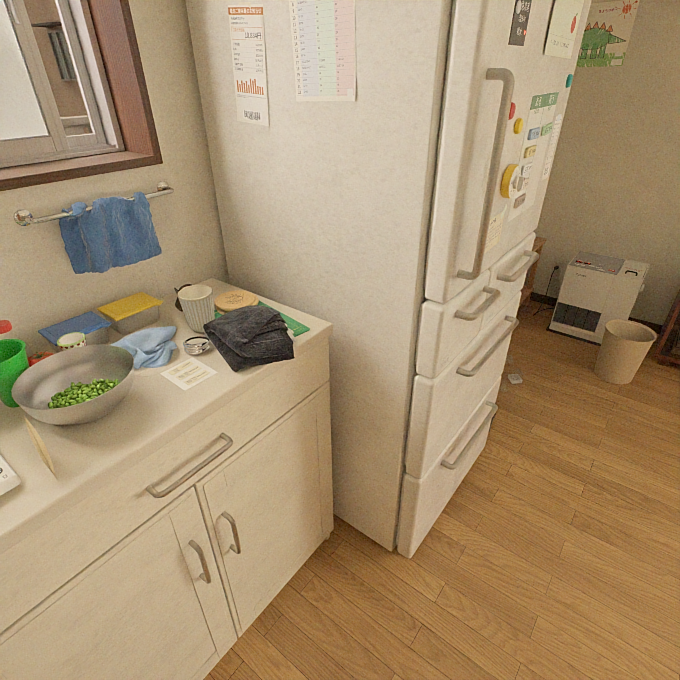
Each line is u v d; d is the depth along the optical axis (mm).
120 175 970
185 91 1026
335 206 931
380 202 858
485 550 1456
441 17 656
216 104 1014
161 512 792
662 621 1267
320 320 1037
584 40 2250
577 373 2292
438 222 804
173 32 962
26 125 901
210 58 964
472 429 1465
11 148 890
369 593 1339
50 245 904
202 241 1198
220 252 1260
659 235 2415
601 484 1683
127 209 950
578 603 1311
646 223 2427
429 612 1292
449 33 684
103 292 1025
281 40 837
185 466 802
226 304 1059
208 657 1084
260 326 907
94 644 765
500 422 1980
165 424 737
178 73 999
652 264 2494
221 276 1291
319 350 1035
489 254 994
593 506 1600
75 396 766
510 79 668
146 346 899
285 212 1029
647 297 2581
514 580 1371
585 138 2429
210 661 1092
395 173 812
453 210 777
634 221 2457
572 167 2527
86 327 909
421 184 790
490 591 1342
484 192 843
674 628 1251
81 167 894
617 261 2474
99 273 1003
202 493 865
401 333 972
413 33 688
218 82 981
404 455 1183
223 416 841
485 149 778
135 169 992
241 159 1042
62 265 935
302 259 1063
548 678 1151
